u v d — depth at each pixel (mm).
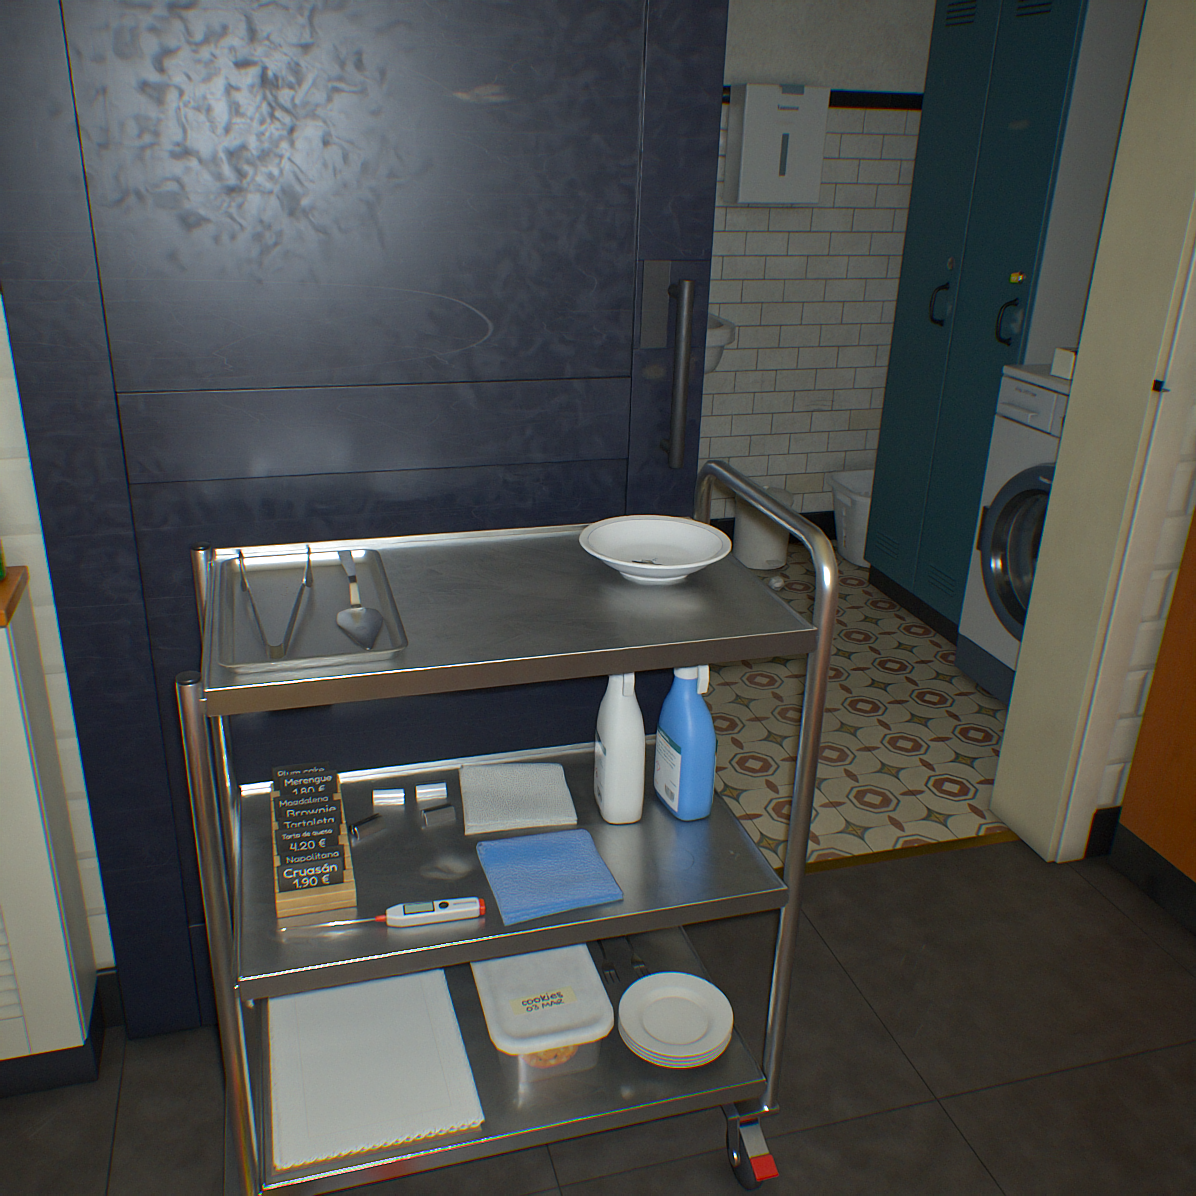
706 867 1422
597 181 1484
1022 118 2758
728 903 1359
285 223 1397
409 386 1507
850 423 3951
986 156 2903
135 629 1527
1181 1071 1790
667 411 1625
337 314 1455
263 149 1359
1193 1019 1897
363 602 1291
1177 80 1818
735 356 3732
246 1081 1263
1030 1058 1805
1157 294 1893
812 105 3355
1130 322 1956
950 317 3108
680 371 1543
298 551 1443
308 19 1321
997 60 2831
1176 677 2084
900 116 3582
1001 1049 1821
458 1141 1399
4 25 1234
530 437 1582
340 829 1424
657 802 1557
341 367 1482
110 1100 1678
